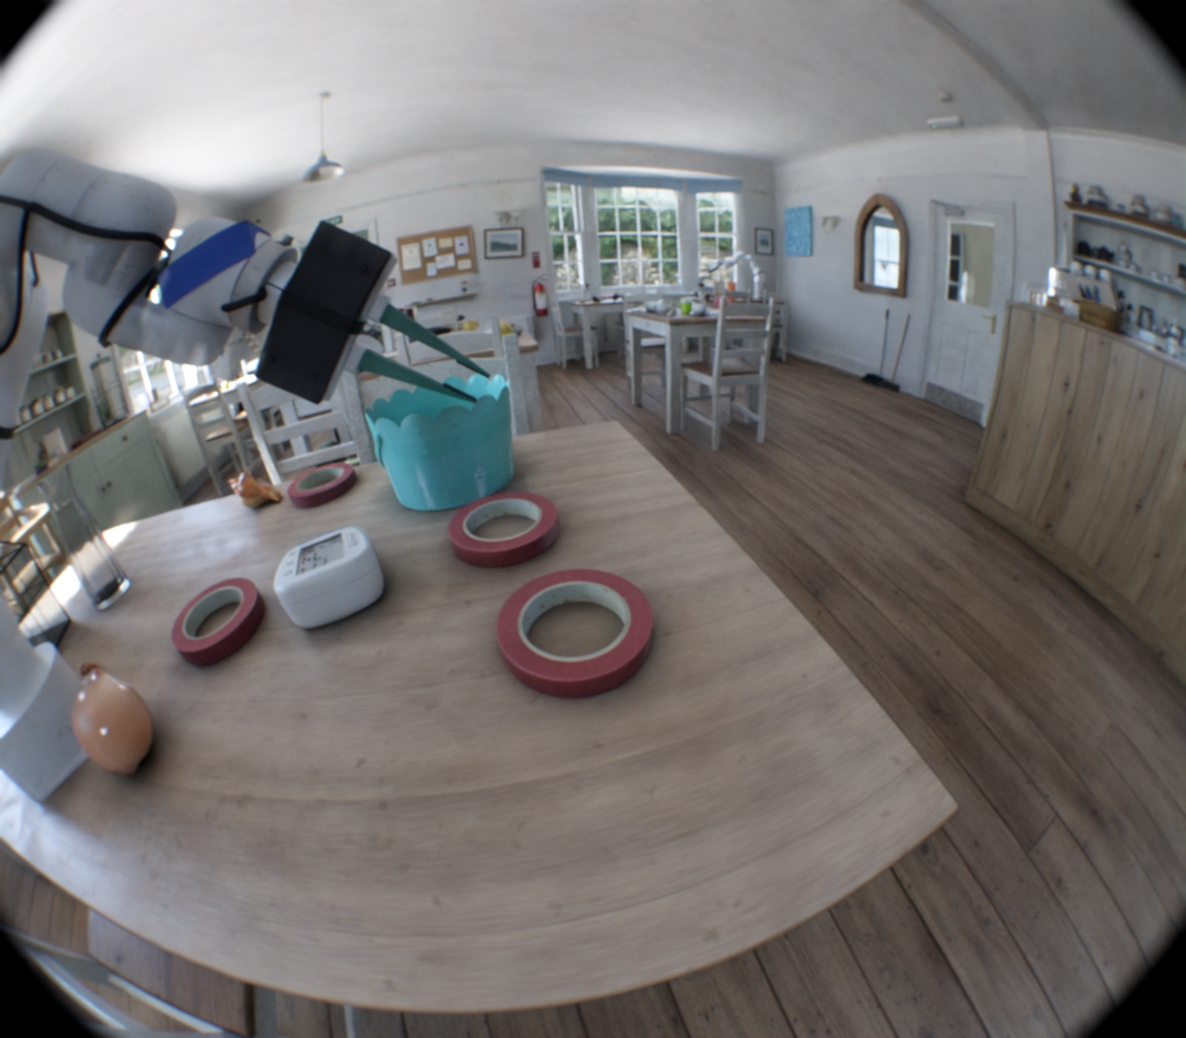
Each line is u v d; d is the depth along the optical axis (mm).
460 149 3488
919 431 2627
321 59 1163
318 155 2553
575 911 137
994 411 1447
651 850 165
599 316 5393
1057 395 1061
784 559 1511
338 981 82
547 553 403
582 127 3286
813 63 1570
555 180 4067
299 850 147
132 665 239
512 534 436
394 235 3882
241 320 225
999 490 1490
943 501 1751
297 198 3271
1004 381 1346
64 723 122
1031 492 1293
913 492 1856
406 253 4015
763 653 276
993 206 1849
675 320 2316
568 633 311
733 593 335
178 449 2315
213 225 180
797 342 5174
